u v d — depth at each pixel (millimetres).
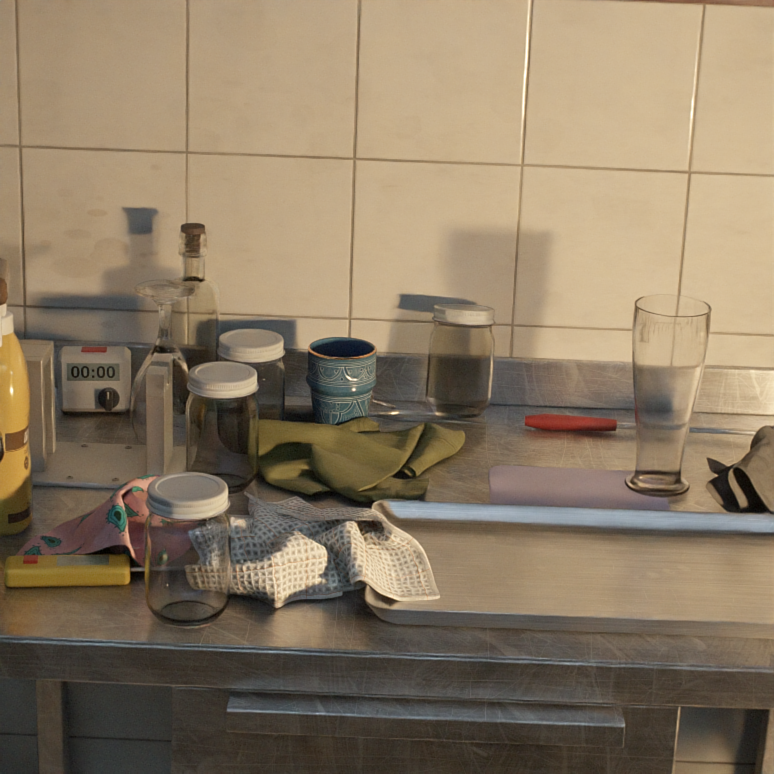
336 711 1715
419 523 1982
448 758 1764
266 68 2227
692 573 1893
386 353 2334
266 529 1889
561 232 2287
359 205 2281
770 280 2302
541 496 2070
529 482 2106
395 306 2322
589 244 2291
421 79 2228
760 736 2462
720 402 2341
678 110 2235
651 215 2278
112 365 2242
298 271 2309
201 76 2232
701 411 2346
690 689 1728
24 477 1921
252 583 1791
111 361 2241
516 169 2262
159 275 2314
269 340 2143
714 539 1974
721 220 2278
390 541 1844
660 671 1723
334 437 2131
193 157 2265
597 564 1905
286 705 1722
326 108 2242
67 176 2275
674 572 1894
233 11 2206
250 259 2306
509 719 1713
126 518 1852
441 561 1899
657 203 2273
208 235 2296
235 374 2029
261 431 2124
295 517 1934
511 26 2206
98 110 2248
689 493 2100
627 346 2334
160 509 1707
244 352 2114
